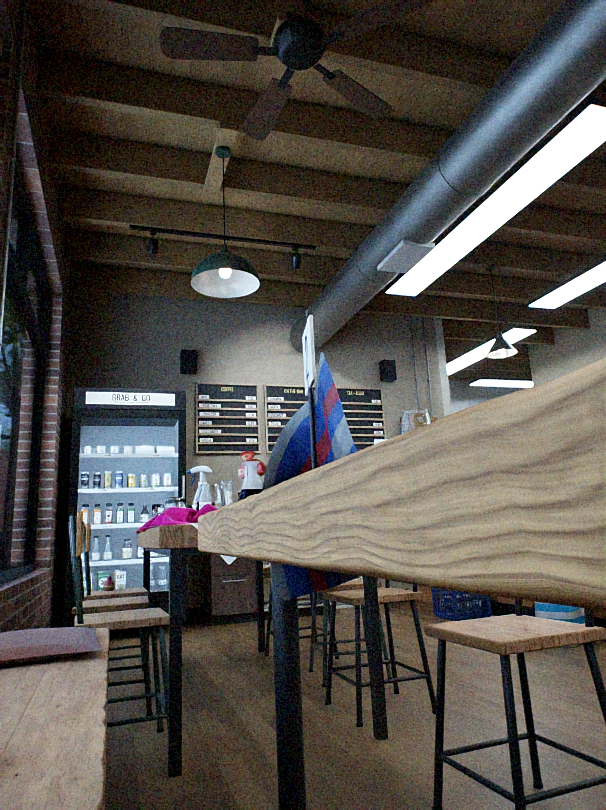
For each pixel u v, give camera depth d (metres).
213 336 5.813
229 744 2.047
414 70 2.920
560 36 2.393
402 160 4.014
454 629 1.485
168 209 4.309
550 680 2.658
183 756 1.956
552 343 7.555
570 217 4.749
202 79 3.217
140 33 2.906
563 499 0.094
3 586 2.585
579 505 0.091
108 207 4.166
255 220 4.517
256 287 3.295
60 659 1.356
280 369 5.957
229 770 1.819
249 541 0.353
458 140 3.086
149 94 3.105
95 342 5.434
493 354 5.113
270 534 0.299
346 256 5.375
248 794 1.643
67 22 2.824
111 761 1.944
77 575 1.972
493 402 0.120
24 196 3.207
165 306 5.729
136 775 1.817
